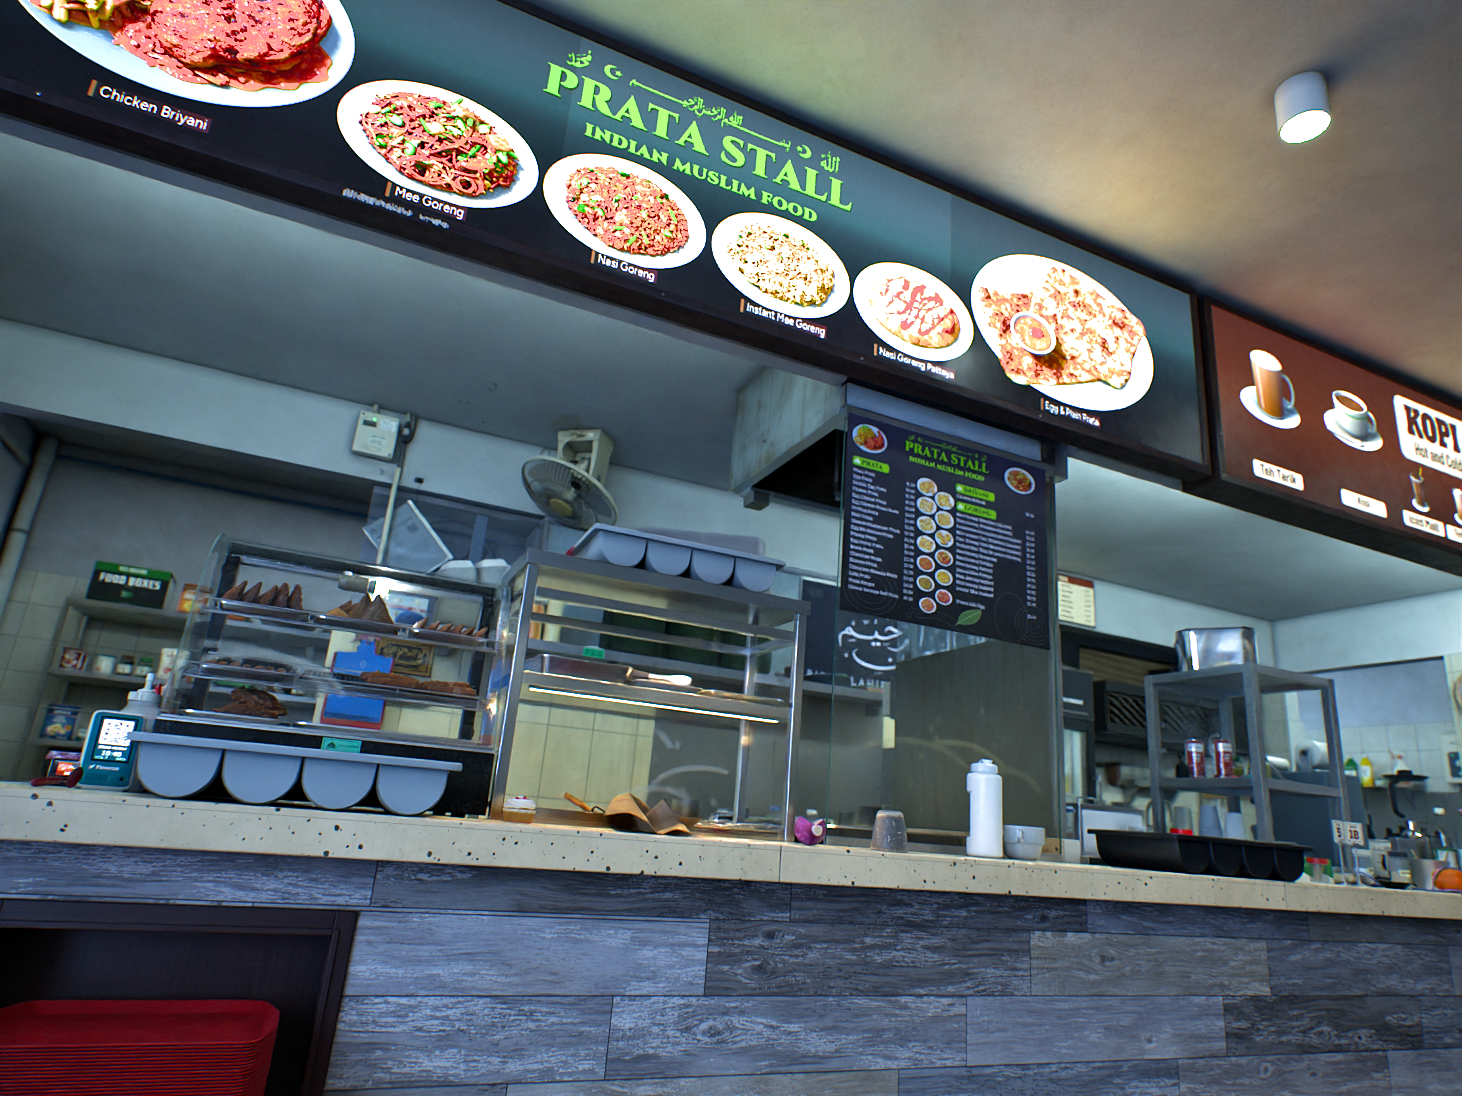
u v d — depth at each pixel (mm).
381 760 1556
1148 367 2914
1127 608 5411
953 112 2473
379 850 1533
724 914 1906
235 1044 1322
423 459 3823
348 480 3751
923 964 2077
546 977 1727
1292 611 5681
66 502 5483
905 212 2610
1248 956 2513
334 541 6083
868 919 2045
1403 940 2807
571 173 2159
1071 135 2519
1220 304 3170
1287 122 2319
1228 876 2377
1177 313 3049
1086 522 4435
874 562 2461
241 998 1622
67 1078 1230
